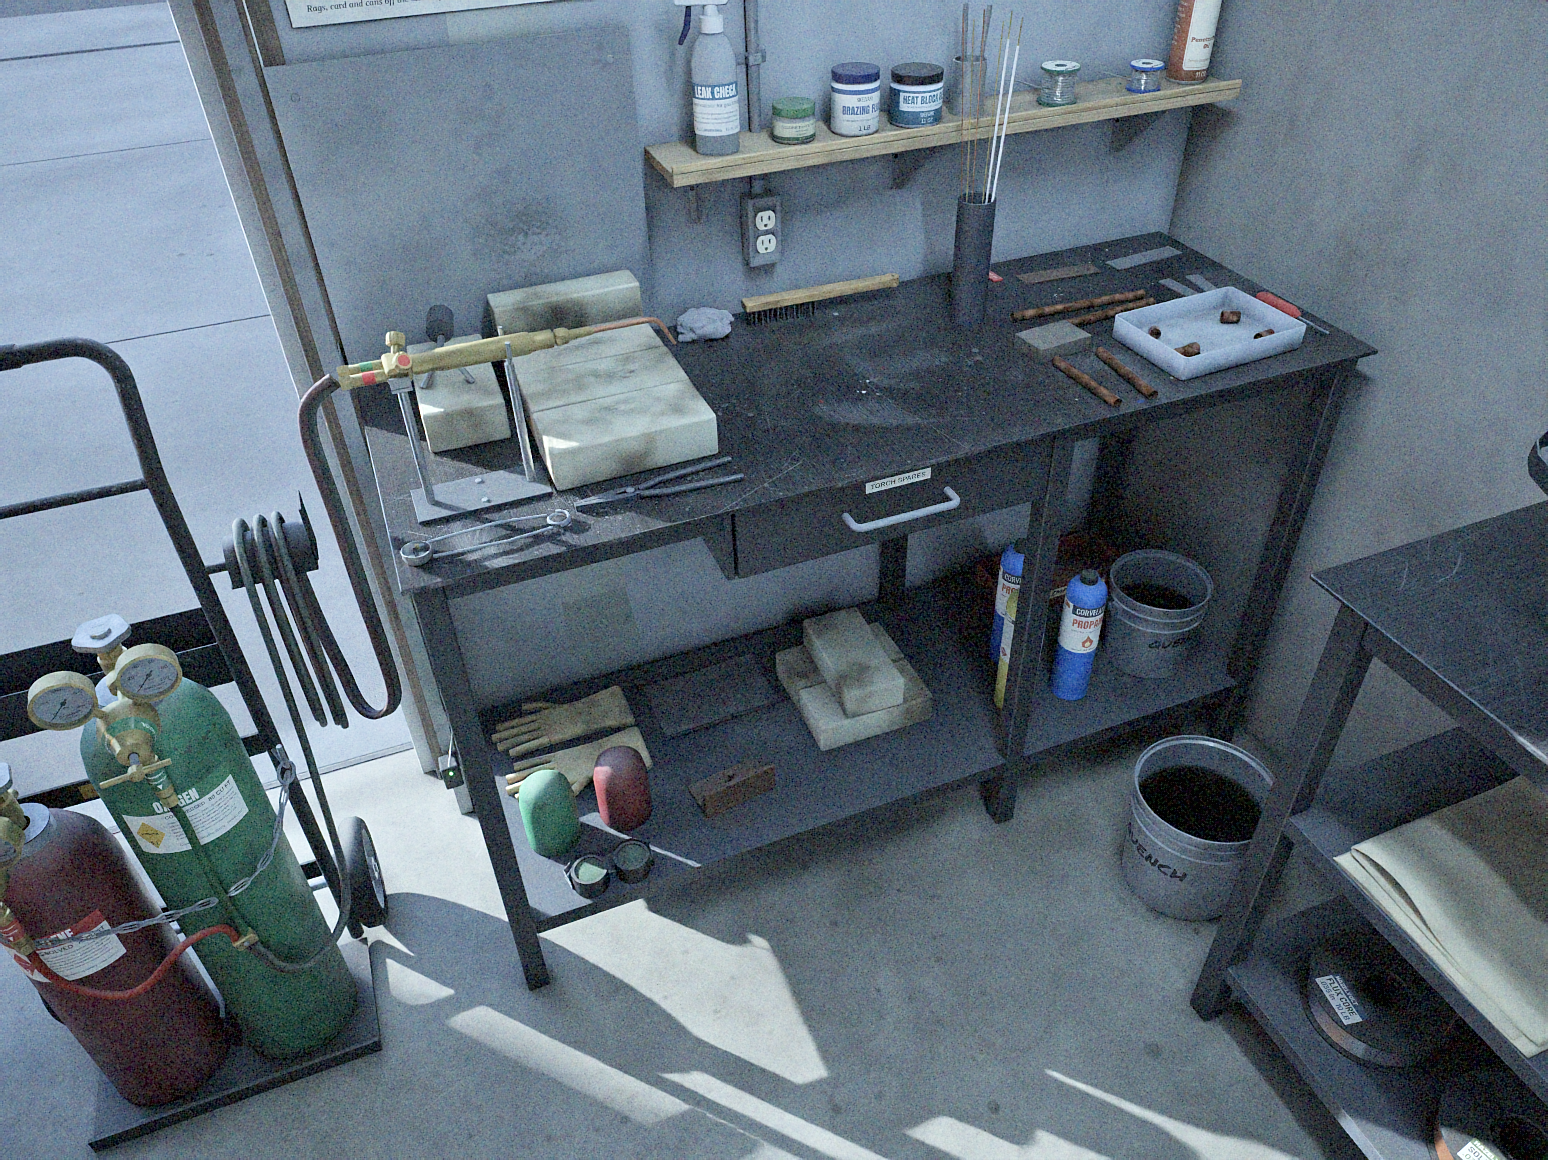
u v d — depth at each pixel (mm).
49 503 1346
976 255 1765
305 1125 1732
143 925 1508
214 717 1450
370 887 1900
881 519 1525
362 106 1507
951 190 1941
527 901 1765
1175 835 1855
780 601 2357
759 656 2287
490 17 1516
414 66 1503
